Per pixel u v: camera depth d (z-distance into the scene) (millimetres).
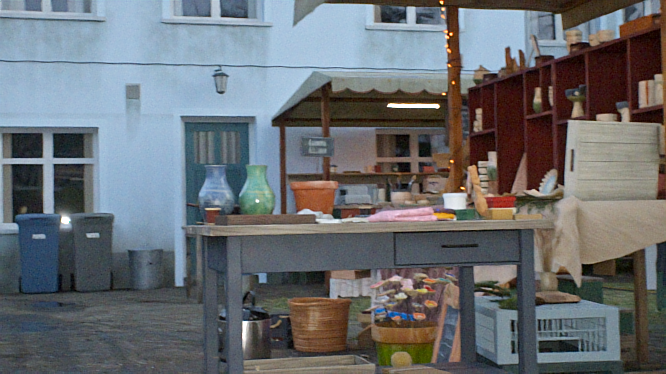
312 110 11769
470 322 3324
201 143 12225
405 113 12145
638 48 4549
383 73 10269
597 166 4027
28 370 5311
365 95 11191
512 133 5949
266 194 3088
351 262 2775
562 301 3370
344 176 12290
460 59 6338
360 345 6046
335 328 5818
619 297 9095
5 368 5403
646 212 3973
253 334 4846
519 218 2929
